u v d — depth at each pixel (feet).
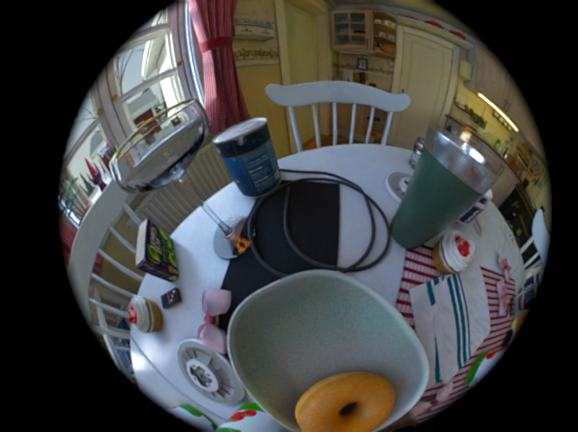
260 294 0.332
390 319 0.280
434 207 0.312
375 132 6.096
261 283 0.480
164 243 0.493
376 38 2.050
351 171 0.890
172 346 0.222
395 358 0.216
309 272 0.361
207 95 1.425
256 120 0.642
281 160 1.010
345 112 5.425
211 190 2.552
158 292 0.392
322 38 2.762
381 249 0.548
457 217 0.270
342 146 1.121
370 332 0.312
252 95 2.422
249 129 0.542
